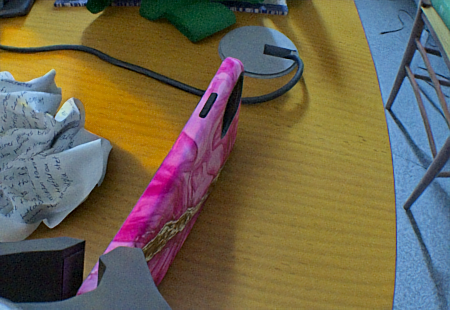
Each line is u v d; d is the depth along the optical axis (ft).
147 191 0.515
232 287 0.646
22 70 1.166
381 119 0.830
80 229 0.782
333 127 0.844
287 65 0.995
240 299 0.627
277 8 1.177
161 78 1.025
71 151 0.776
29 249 0.403
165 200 0.509
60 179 0.803
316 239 0.672
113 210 0.801
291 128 0.866
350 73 0.953
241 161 0.831
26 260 0.393
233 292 0.639
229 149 0.796
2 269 0.365
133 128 0.944
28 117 0.799
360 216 0.679
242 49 1.065
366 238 0.643
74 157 0.774
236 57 1.045
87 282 0.440
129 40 1.182
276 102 0.927
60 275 0.418
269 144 0.847
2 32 1.339
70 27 1.283
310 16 1.150
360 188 0.722
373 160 0.759
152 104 0.987
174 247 0.650
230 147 0.799
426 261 2.481
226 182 0.802
